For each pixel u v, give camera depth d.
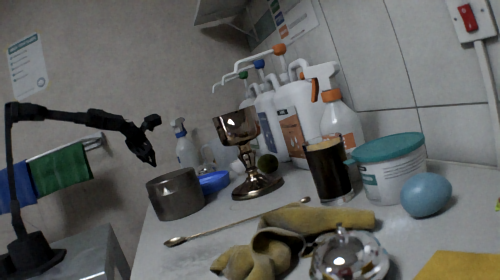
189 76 1.484
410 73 0.600
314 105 0.822
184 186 0.803
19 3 1.237
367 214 0.423
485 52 0.397
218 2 1.206
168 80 1.461
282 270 0.387
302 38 0.995
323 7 0.815
